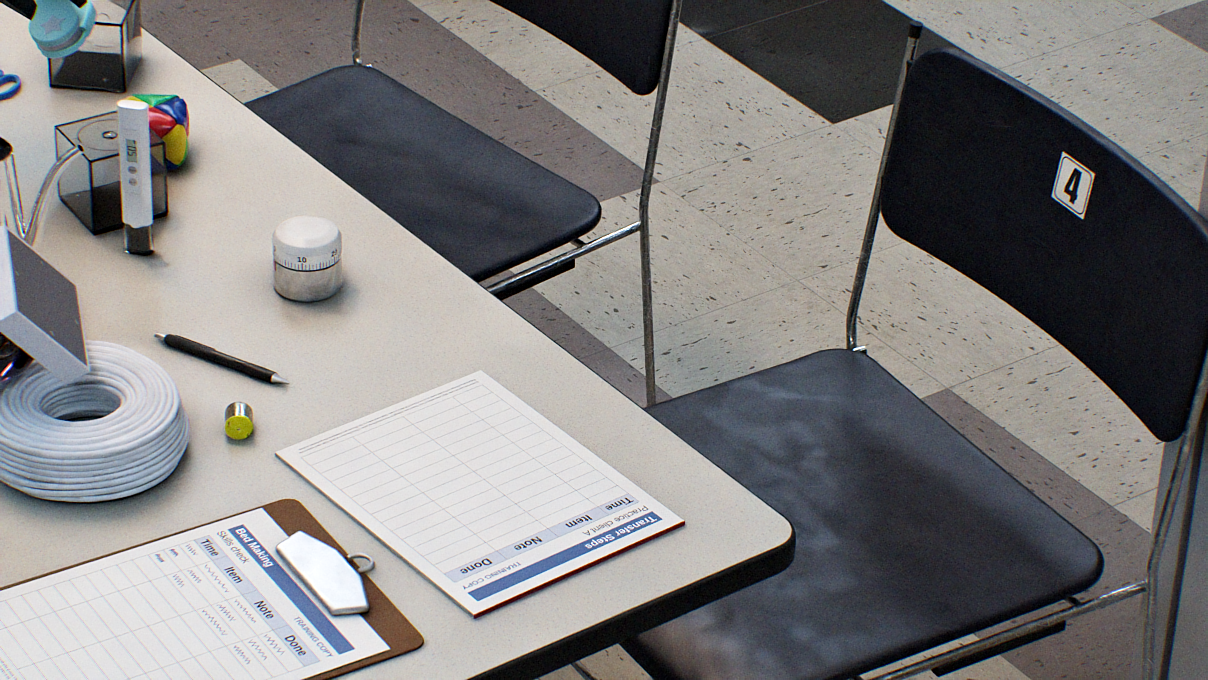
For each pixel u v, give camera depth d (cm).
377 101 409.0
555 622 278.7
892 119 359.5
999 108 348.1
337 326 314.0
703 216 477.1
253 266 322.0
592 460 297.1
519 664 274.8
